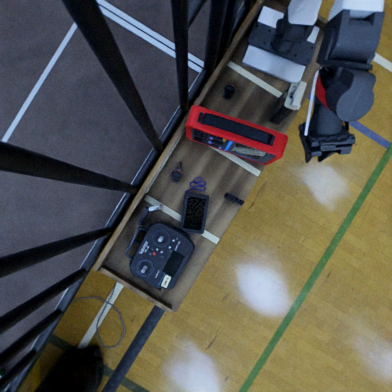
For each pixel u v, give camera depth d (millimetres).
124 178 991
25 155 268
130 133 989
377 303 1819
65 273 991
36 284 989
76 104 985
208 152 833
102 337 1794
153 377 1801
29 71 982
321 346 1816
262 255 1804
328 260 1812
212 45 716
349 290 1816
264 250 1804
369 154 1809
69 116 985
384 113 1808
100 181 500
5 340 990
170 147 787
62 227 989
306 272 1810
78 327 1791
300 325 1813
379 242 1816
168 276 791
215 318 1804
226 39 807
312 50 811
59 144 986
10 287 988
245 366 1810
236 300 1805
